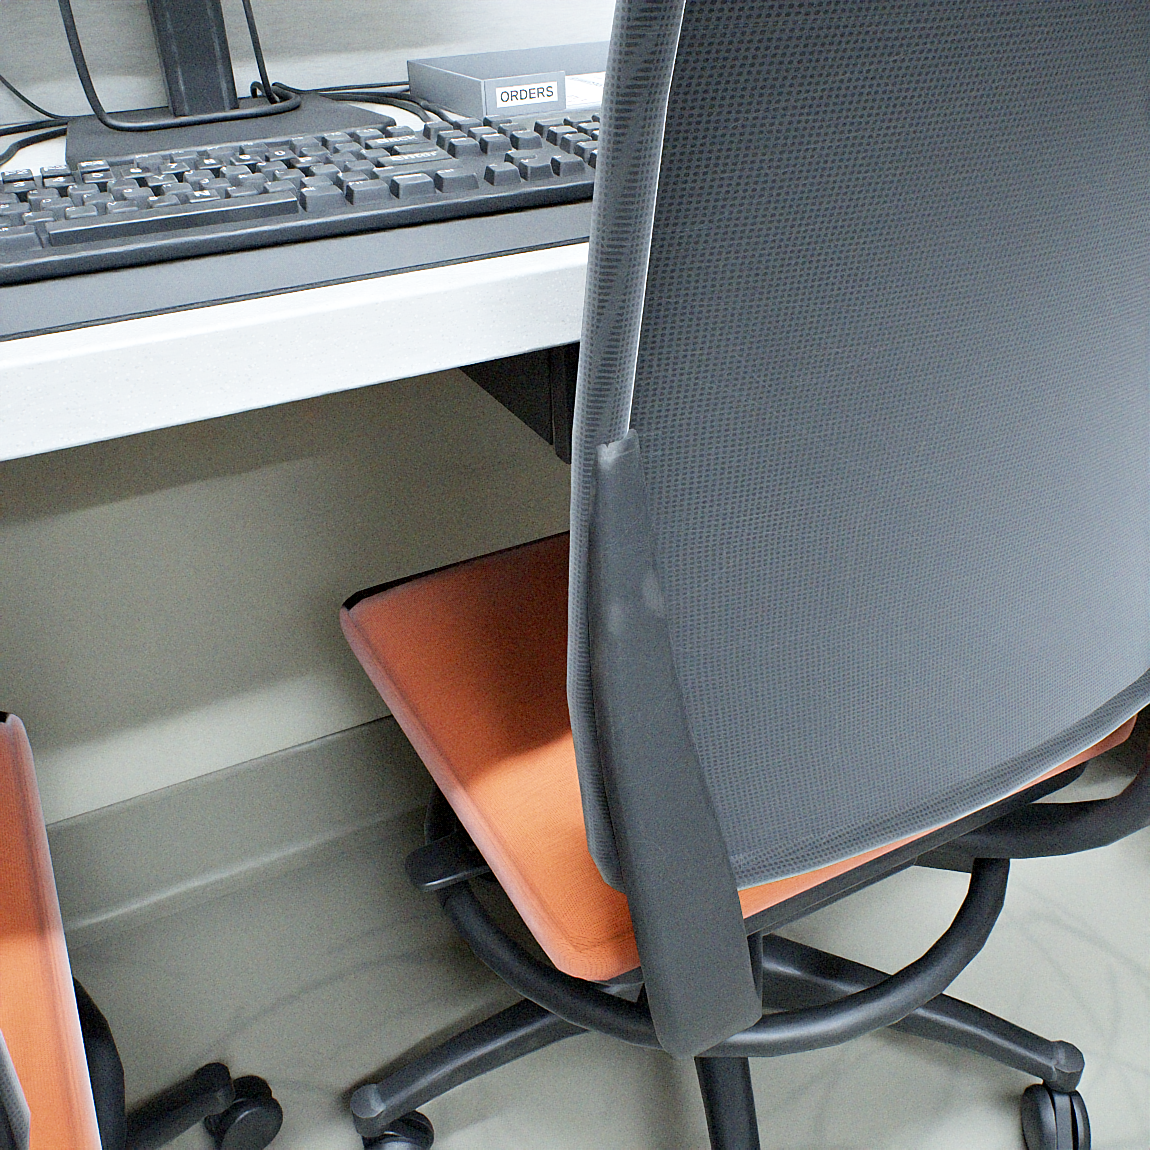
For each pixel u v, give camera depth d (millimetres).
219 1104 1021
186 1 812
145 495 1129
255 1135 1055
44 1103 574
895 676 596
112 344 452
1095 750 805
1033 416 551
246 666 1268
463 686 848
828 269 457
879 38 406
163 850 1325
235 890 1360
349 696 1350
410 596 959
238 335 471
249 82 984
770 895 696
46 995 638
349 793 1413
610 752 522
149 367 461
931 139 437
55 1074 593
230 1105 1031
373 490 1241
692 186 422
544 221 579
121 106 949
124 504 1123
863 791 621
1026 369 531
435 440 1248
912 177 444
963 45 418
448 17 1034
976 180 457
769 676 565
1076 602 647
